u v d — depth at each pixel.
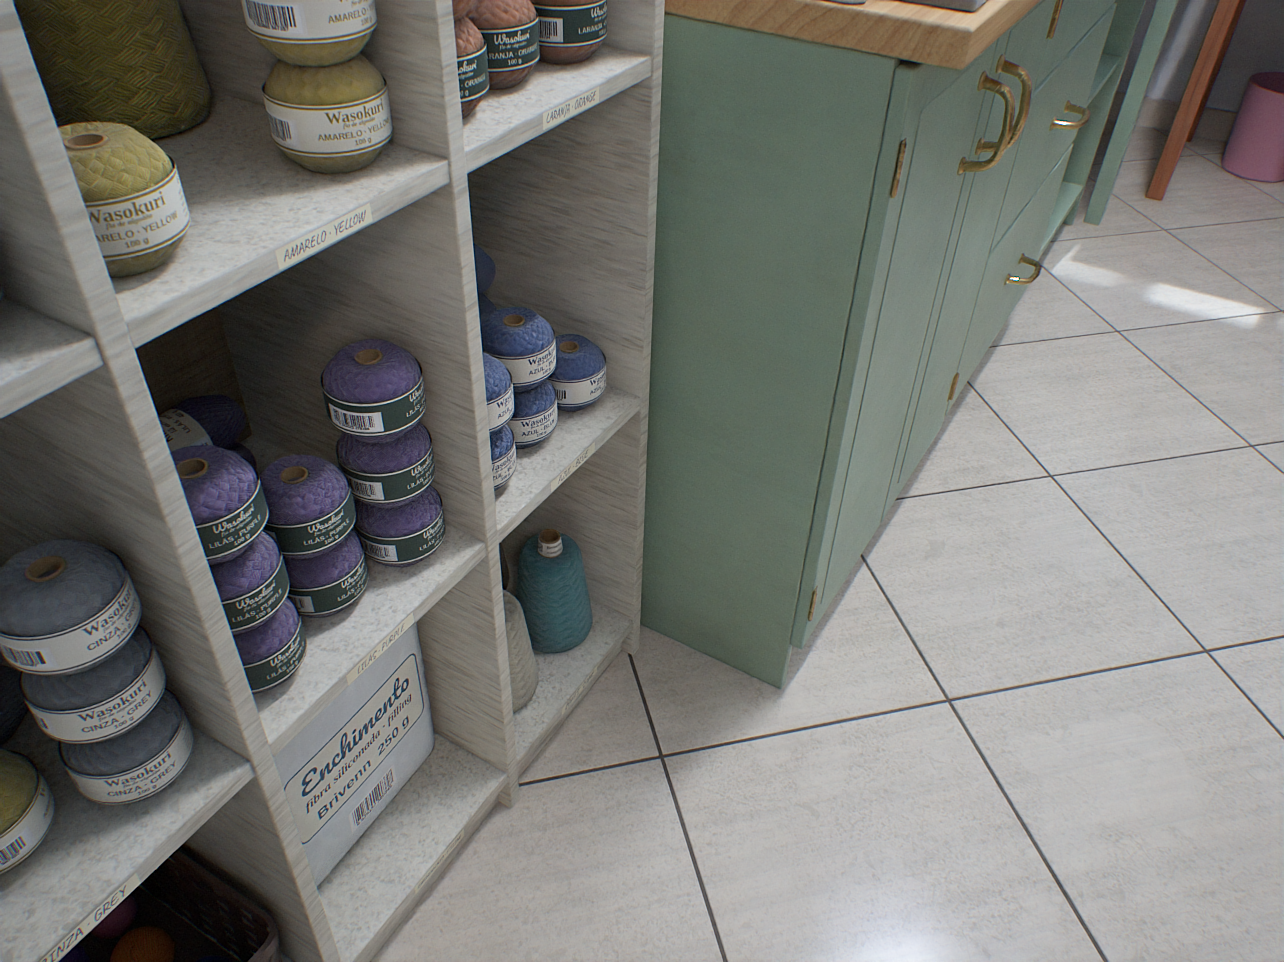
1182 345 2.191
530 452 1.102
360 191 0.700
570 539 1.340
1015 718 1.413
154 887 1.093
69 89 0.714
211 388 1.043
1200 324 2.261
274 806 0.838
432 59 0.704
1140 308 2.310
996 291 1.776
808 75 0.937
